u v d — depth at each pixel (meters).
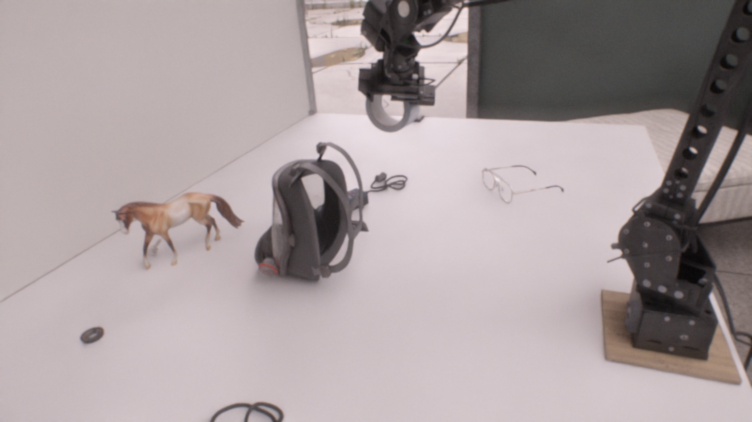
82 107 0.974
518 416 0.578
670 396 0.590
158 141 1.170
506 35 3.126
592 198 1.079
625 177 1.168
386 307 0.780
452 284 0.824
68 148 0.955
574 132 1.487
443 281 0.833
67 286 0.895
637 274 0.635
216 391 0.643
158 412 0.618
